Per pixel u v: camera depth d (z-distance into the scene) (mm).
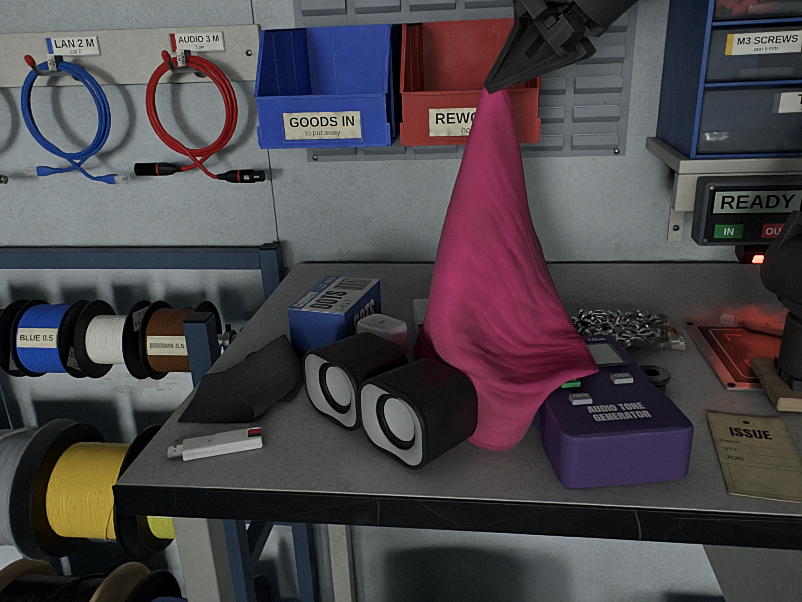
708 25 730
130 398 1213
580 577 1234
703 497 497
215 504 533
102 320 935
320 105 737
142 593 1152
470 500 504
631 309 826
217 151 959
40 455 1028
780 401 591
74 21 985
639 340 712
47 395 1232
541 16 468
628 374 568
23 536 994
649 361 698
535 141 724
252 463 559
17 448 1023
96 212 1090
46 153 1064
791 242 578
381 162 1005
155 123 948
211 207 1063
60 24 989
